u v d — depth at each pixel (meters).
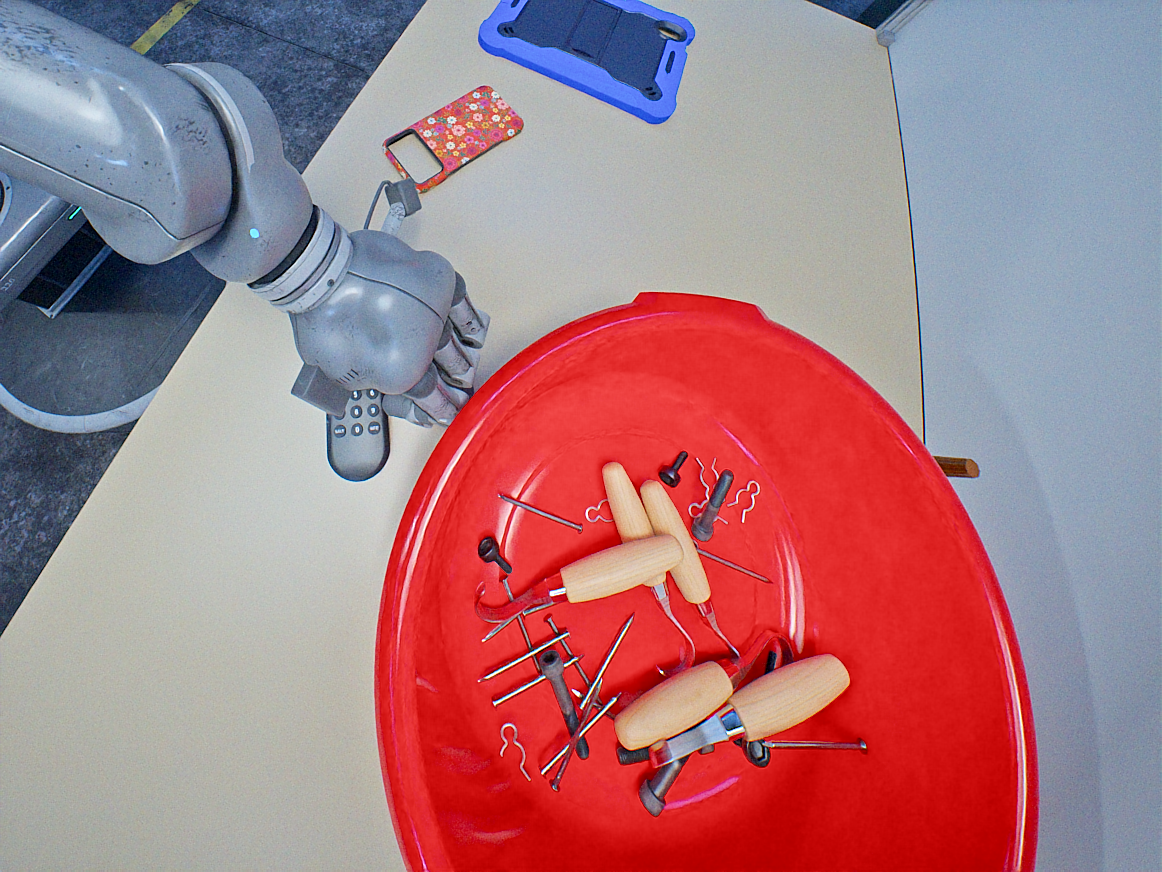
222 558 0.320
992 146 0.437
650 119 0.545
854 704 0.260
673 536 0.306
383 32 1.619
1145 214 0.288
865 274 0.472
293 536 0.332
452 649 0.294
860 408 0.280
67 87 0.164
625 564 0.295
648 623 0.313
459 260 0.453
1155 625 0.205
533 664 0.298
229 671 0.286
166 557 0.316
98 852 0.231
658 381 0.394
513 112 0.530
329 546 0.330
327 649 0.297
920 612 0.251
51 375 0.785
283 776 0.260
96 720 0.264
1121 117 0.324
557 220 0.481
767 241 0.484
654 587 0.310
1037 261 0.353
